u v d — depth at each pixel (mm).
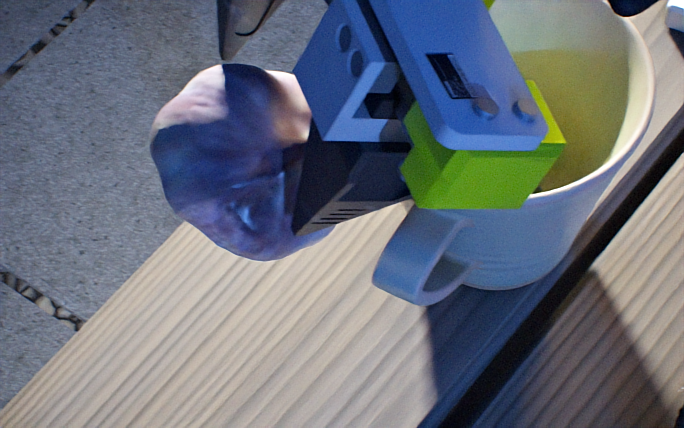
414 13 432
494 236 567
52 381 600
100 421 591
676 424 563
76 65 1669
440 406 592
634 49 574
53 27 1697
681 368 596
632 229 628
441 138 413
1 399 1475
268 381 598
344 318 610
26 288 1535
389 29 429
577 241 628
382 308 612
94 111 1638
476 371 601
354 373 598
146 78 1658
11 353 1499
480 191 431
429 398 593
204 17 1697
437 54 425
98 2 1711
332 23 442
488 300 613
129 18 1699
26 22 1699
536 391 593
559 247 595
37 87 1655
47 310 1523
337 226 631
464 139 412
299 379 598
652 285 615
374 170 470
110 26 1694
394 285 548
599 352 601
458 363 600
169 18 1698
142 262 1546
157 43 1681
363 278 619
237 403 593
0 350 1501
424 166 430
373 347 604
